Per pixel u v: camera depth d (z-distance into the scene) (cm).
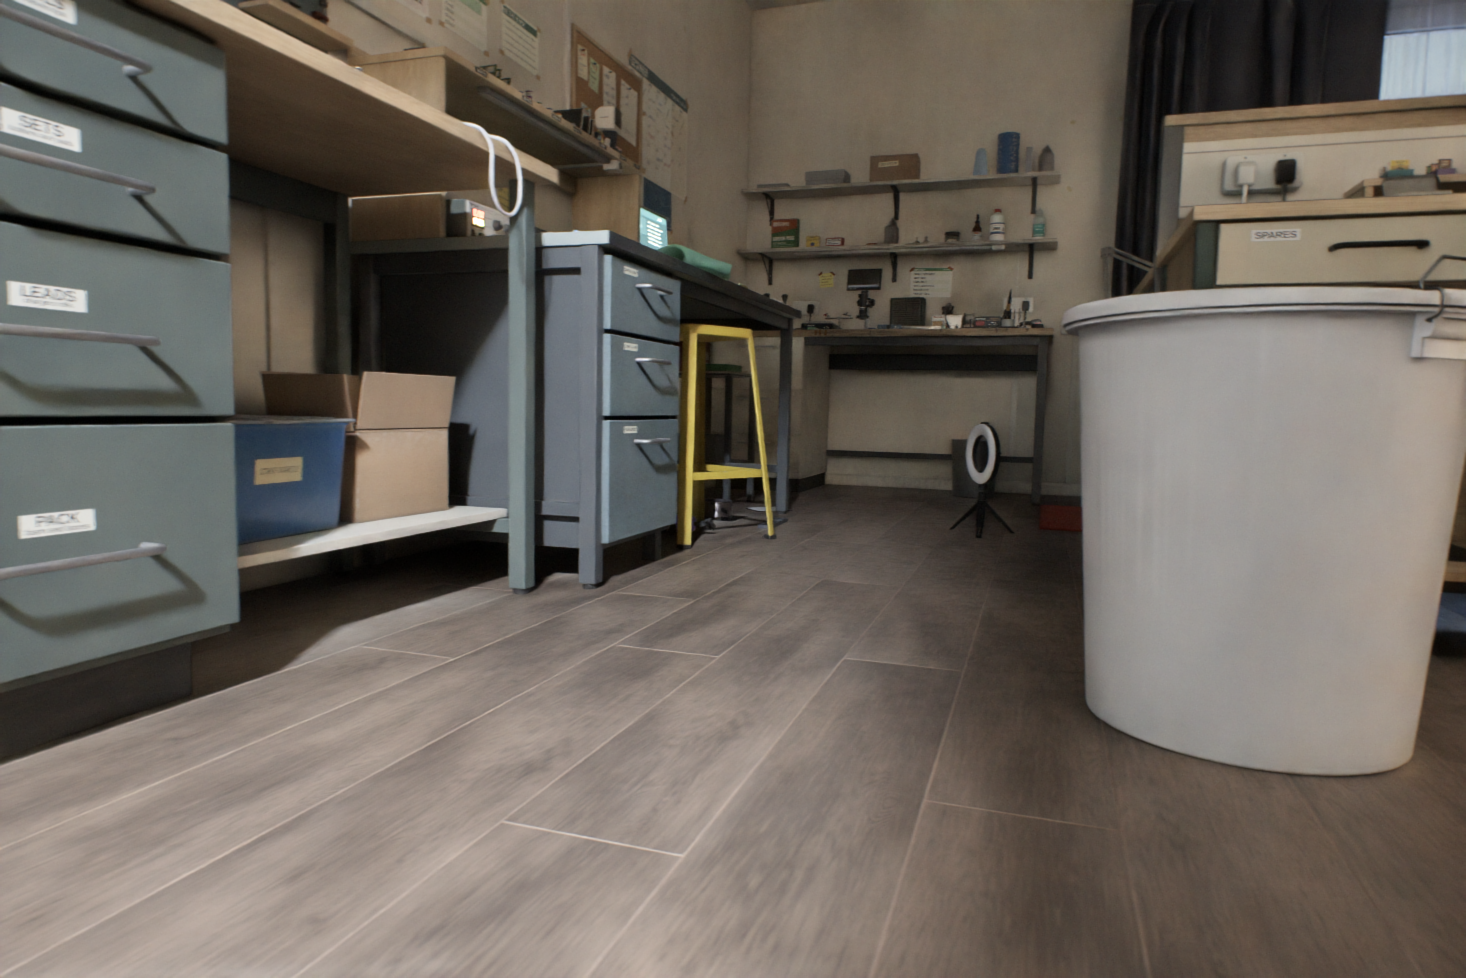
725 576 221.5
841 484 495.7
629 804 94.2
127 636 108.7
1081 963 68.6
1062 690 136.0
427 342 214.5
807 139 489.2
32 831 85.7
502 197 278.0
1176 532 108.7
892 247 456.8
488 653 149.5
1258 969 68.3
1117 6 436.7
